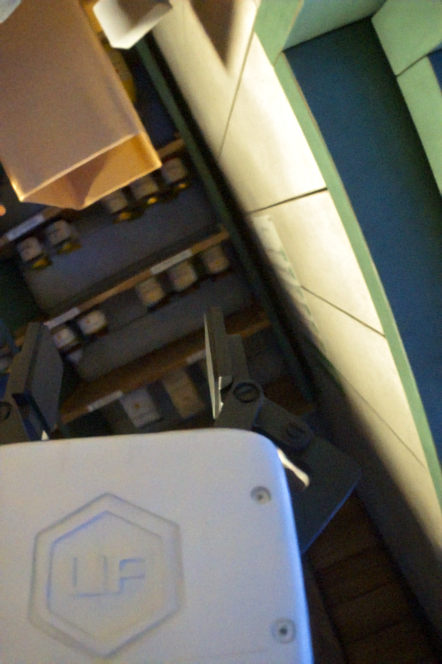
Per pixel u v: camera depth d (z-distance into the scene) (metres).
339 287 0.541
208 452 0.121
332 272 0.540
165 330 1.670
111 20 0.517
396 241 0.340
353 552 1.769
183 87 1.065
